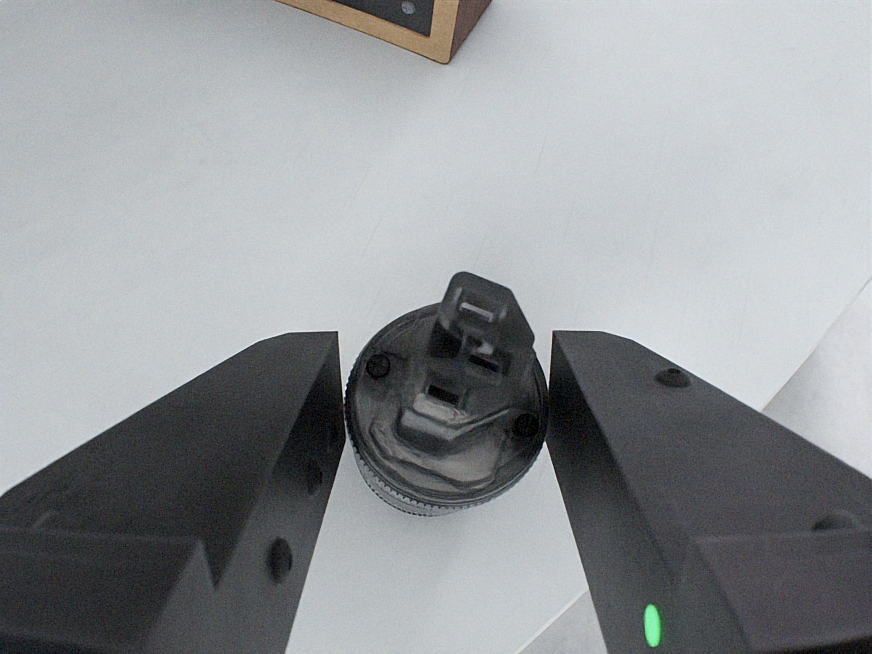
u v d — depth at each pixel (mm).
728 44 235
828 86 236
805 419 996
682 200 203
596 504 82
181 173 186
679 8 240
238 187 186
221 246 179
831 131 226
